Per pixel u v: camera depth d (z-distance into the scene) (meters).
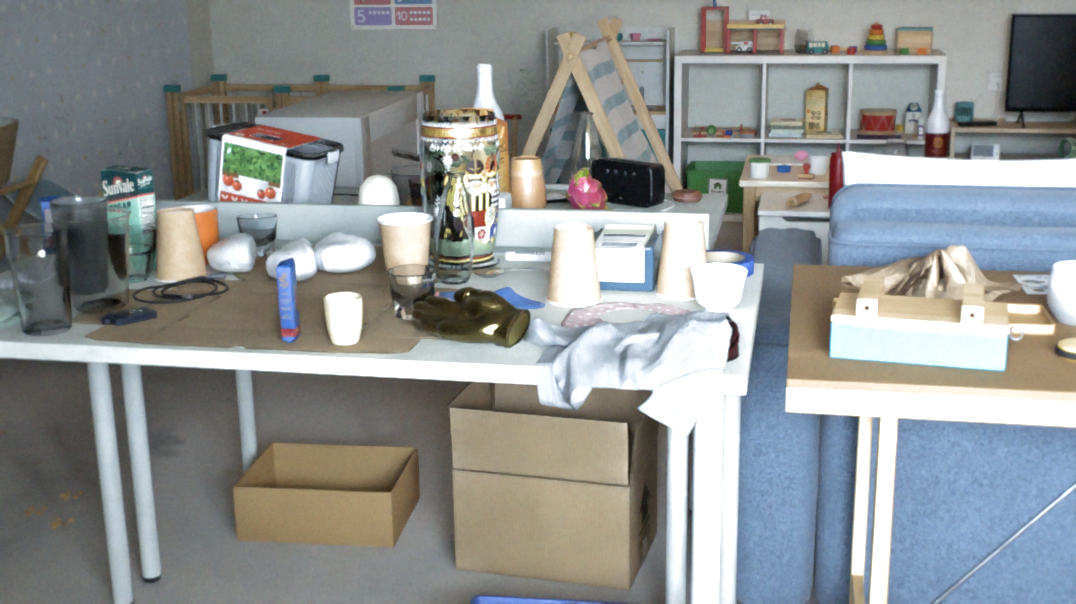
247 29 6.812
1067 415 1.600
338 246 2.194
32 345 1.869
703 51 6.107
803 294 2.051
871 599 1.746
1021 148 6.175
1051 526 2.292
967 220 2.248
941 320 1.686
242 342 1.842
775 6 6.253
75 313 2.016
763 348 2.315
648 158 4.876
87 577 2.775
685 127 6.326
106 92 5.856
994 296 1.982
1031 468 2.272
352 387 3.944
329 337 1.858
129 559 2.854
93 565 2.829
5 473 3.338
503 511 2.710
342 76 6.775
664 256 2.039
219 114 6.881
